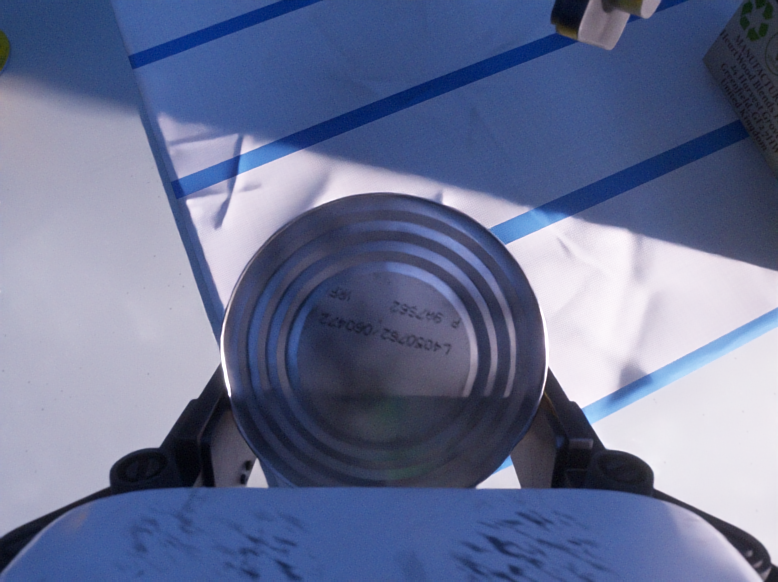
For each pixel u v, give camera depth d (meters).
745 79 0.332
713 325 0.300
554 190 0.332
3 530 0.271
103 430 0.288
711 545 0.066
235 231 0.327
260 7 0.390
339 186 0.336
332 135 0.349
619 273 0.312
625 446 0.280
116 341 0.305
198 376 0.297
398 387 0.119
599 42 0.112
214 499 0.072
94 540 0.065
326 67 0.369
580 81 0.360
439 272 0.118
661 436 0.281
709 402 0.286
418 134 0.348
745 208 0.325
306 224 0.116
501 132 0.347
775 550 0.260
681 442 0.279
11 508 0.275
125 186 0.341
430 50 0.372
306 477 0.121
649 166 0.336
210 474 0.109
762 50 0.312
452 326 0.118
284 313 0.118
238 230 0.327
